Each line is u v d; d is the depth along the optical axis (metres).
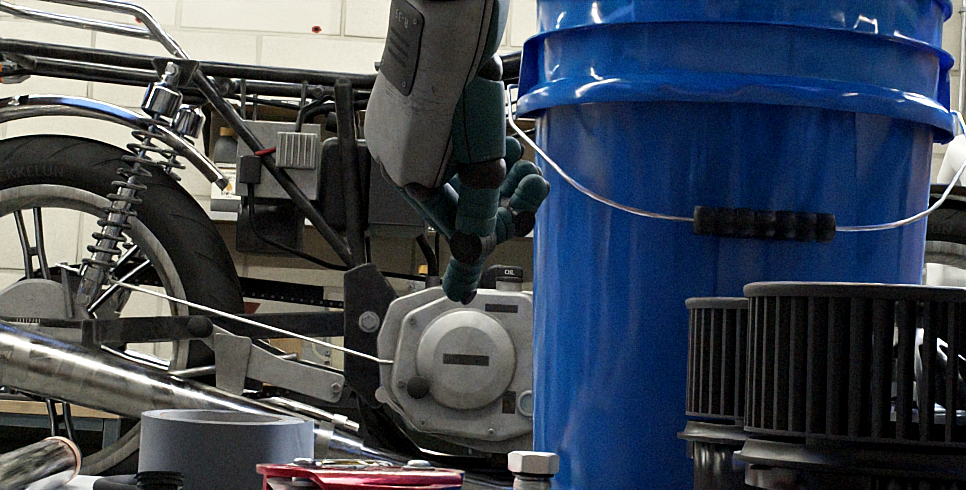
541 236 1.389
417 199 0.932
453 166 0.925
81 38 5.443
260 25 5.450
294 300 3.361
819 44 1.292
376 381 3.151
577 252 1.341
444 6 0.896
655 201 1.301
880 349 0.858
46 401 3.260
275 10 5.453
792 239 1.288
